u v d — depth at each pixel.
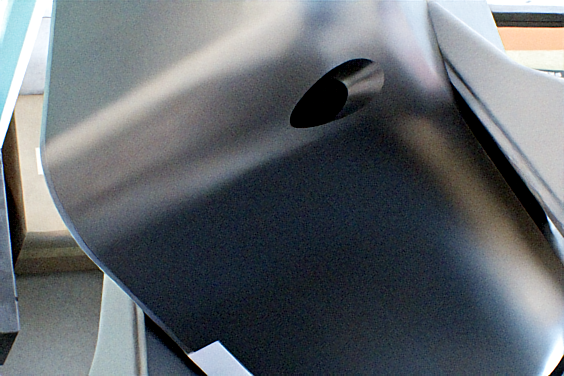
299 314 0.153
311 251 0.148
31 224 2.328
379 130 0.141
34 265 2.484
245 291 0.150
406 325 0.157
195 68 0.142
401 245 0.150
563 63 2.449
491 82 0.147
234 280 0.149
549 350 0.165
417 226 0.149
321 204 0.144
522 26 2.511
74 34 0.159
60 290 2.592
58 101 0.150
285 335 0.155
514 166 0.147
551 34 2.403
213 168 0.140
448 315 0.157
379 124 0.141
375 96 0.140
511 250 0.156
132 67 0.147
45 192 2.359
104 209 0.142
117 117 0.143
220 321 0.152
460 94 0.153
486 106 0.144
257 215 0.144
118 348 0.153
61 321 2.568
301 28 0.140
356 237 0.148
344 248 0.148
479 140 0.151
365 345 0.158
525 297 0.160
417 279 0.153
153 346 0.153
